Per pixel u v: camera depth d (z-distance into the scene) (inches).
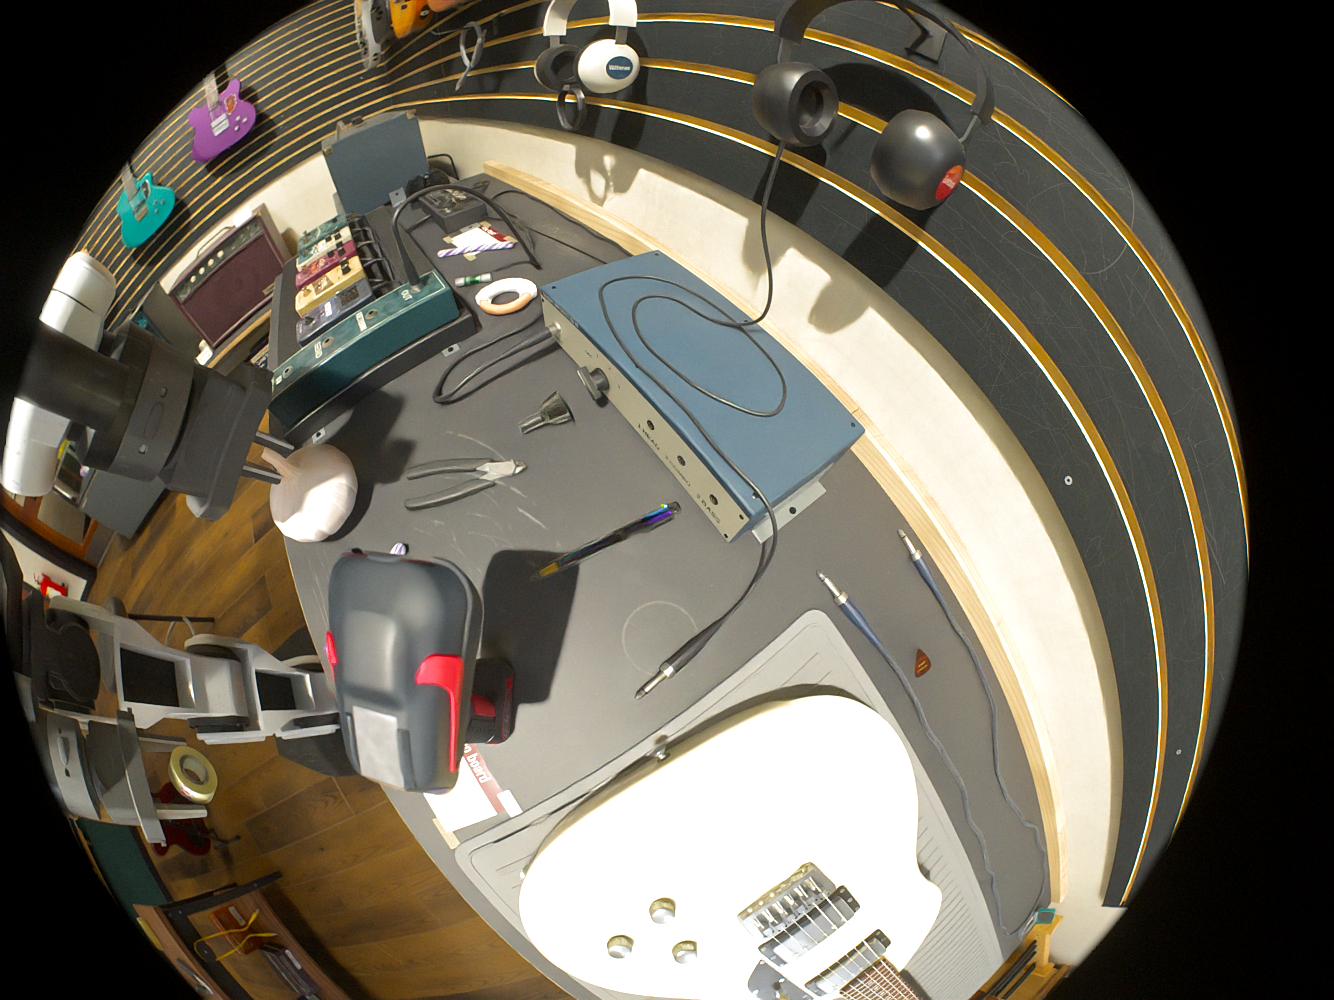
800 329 15.04
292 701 24.22
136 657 8.62
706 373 12.43
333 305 13.86
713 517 13.06
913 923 6.68
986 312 6.83
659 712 11.64
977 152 3.13
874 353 12.47
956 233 5.95
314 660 28.76
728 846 8.58
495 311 16.55
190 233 19.78
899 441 13.81
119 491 30.68
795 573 13.30
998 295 6.07
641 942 7.32
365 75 18.44
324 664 11.37
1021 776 10.04
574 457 14.43
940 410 11.14
